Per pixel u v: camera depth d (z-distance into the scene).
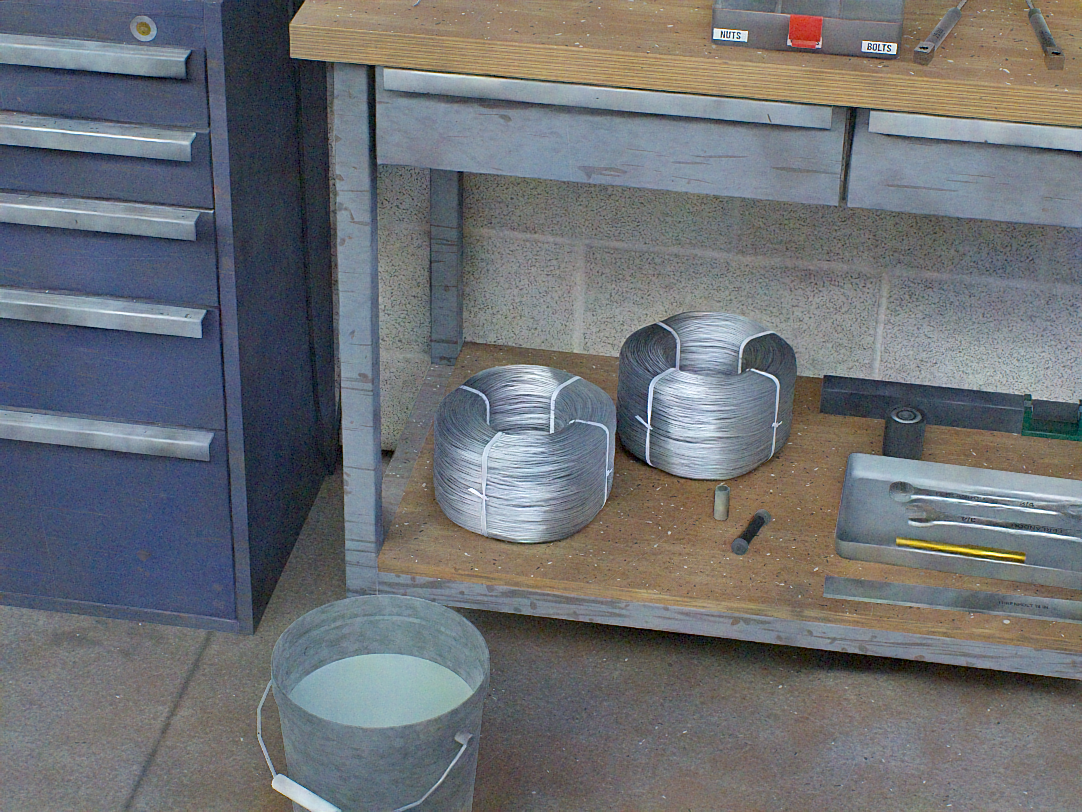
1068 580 2.751
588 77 2.386
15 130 2.664
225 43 2.603
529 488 2.748
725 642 3.025
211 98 2.631
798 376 3.168
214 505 2.919
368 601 2.699
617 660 2.988
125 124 2.668
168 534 2.954
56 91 2.659
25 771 2.781
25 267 2.787
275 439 3.020
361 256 2.577
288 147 2.929
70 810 2.725
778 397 2.910
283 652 2.641
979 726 2.891
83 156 2.697
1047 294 3.100
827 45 2.363
